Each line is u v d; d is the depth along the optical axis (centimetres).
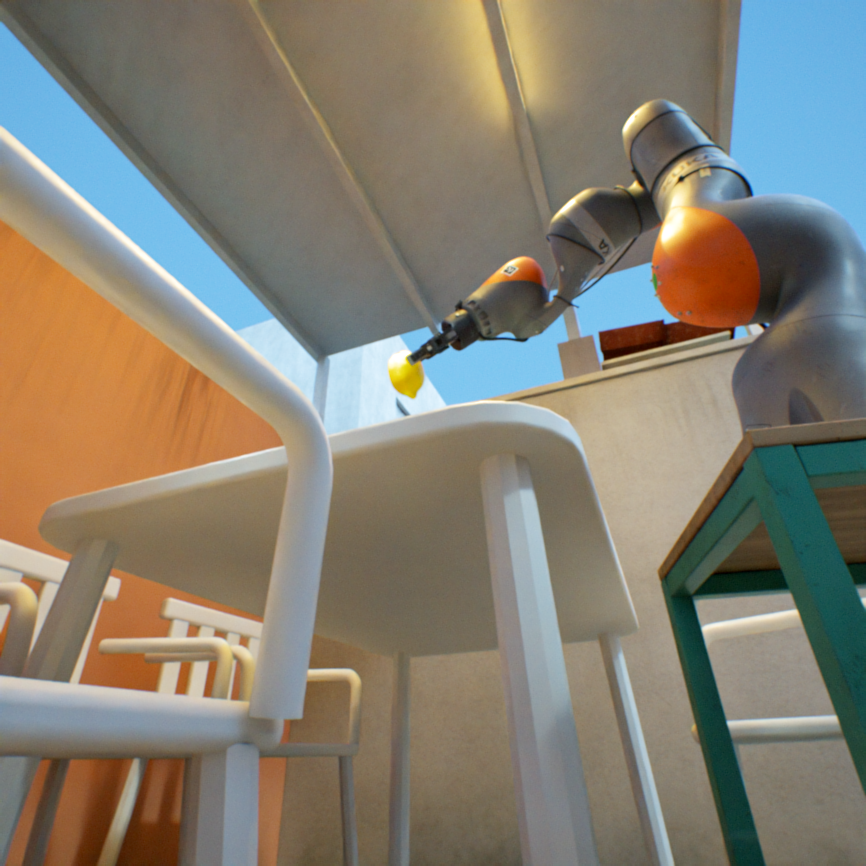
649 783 133.0
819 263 62.9
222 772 32.3
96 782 147.1
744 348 235.2
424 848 187.3
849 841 148.8
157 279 31.2
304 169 245.6
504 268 112.5
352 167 245.4
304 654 36.3
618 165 247.3
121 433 180.8
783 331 59.2
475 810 187.3
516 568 52.3
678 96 221.2
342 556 89.4
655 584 201.8
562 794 41.3
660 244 75.2
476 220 271.7
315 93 217.3
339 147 236.1
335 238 279.1
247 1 183.2
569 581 105.4
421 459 61.0
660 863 125.0
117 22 193.9
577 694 193.4
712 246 67.8
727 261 66.7
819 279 61.7
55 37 197.2
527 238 281.8
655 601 198.9
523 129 224.0
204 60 205.6
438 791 194.6
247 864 30.9
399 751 158.1
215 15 193.1
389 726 212.5
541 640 48.2
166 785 167.1
